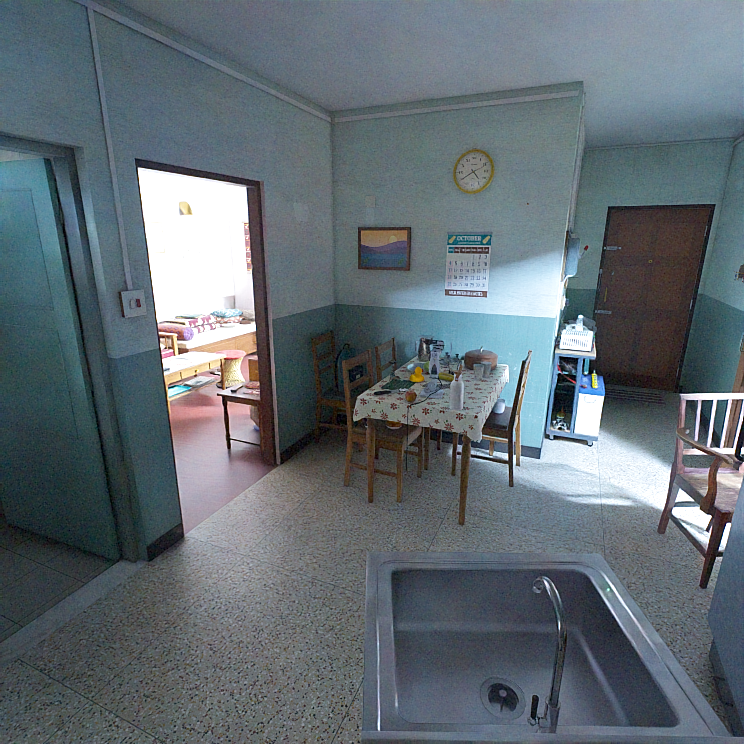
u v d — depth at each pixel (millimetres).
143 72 2159
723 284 4370
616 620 1155
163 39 2222
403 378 3257
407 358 3981
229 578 2405
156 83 2228
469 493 3220
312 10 2082
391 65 2730
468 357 3451
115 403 2293
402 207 3665
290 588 2337
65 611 2191
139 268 2260
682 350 5239
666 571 2470
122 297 2166
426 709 1141
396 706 934
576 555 1370
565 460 3710
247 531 2792
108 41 1992
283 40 2395
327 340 3988
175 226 6368
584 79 2960
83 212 2038
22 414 2488
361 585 2359
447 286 3676
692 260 4991
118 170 2101
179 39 2319
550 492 3238
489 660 1274
